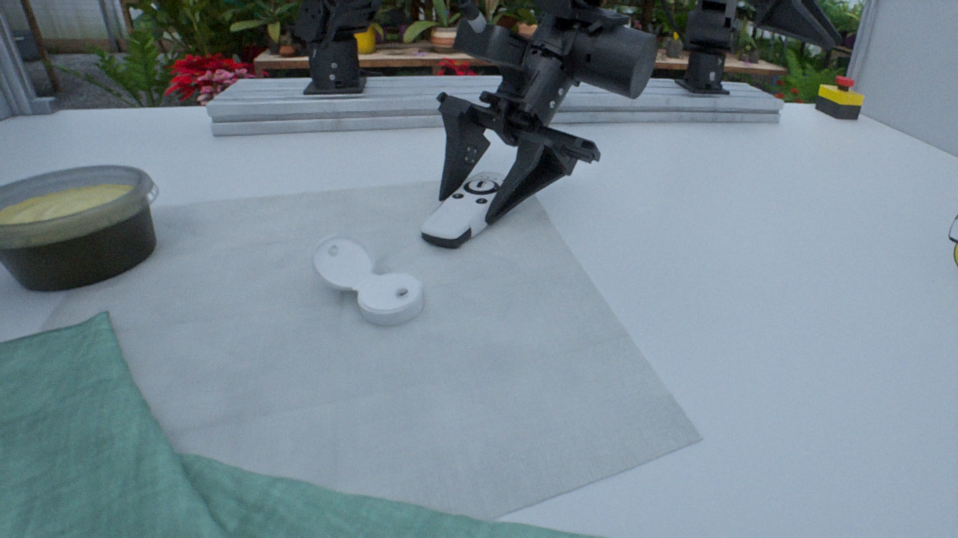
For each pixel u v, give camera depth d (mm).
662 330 307
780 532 189
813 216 495
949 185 660
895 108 936
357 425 205
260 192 381
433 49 2550
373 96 543
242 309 256
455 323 282
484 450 207
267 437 189
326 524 156
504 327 286
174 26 2185
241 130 481
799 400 263
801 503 203
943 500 207
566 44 412
